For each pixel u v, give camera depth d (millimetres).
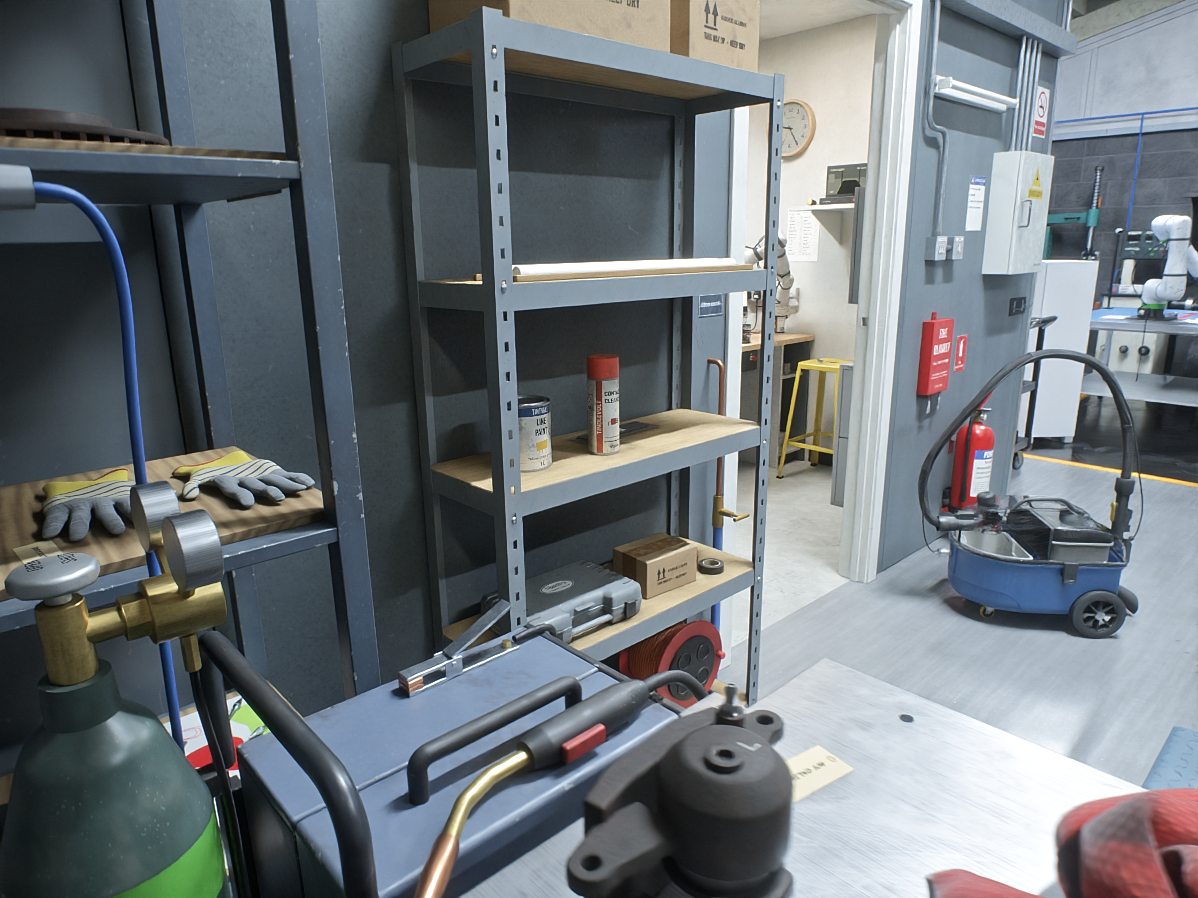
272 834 701
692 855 388
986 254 3171
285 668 1422
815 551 3280
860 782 552
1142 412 5762
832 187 4011
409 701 815
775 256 1726
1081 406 6004
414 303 1433
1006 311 3457
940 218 2792
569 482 1427
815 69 4140
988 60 2903
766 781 386
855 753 584
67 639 503
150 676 1262
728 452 1741
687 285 1548
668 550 1788
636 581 1760
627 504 1974
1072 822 443
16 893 495
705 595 1781
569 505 1837
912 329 2864
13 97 1009
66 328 1098
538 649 917
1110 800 455
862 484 2881
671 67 1411
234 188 877
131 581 751
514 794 673
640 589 1665
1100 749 1962
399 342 1460
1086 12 7014
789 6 3721
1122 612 2471
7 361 1058
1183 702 2150
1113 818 416
